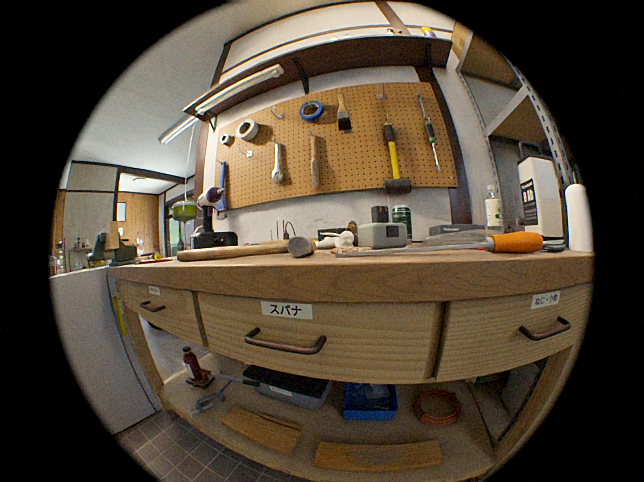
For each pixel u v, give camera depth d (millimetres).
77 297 337
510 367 160
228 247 329
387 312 210
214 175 953
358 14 555
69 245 1277
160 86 1057
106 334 461
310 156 783
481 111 524
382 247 350
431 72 533
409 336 205
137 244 4101
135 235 4043
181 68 960
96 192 1779
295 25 692
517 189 535
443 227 442
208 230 594
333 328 231
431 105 590
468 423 383
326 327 234
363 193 763
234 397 665
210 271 245
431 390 596
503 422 360
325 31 653
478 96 506
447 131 607
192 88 1362
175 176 3835
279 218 884
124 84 647
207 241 399
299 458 389
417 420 488
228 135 875
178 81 1135
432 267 165
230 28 688
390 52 516
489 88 462
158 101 1286
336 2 541
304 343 246
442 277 163
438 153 625
